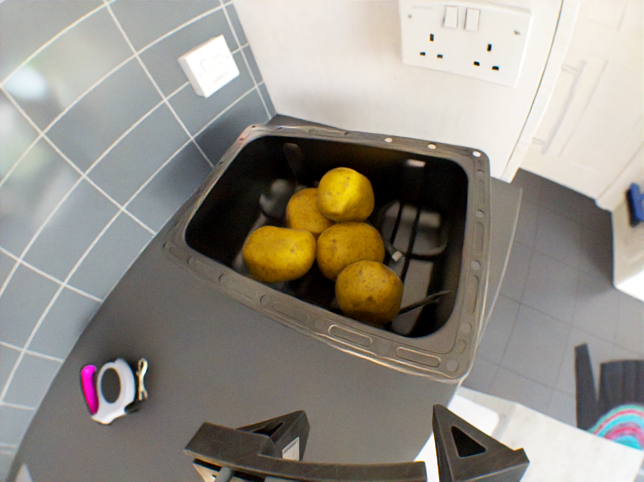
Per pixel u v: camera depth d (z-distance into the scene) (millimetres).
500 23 183
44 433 182
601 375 597
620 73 625
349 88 443
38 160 229
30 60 168
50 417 211
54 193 265
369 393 241
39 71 187
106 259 379
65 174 275
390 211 377
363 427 216
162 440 217
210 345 309
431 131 407
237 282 226
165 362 297
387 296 226
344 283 238
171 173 459
